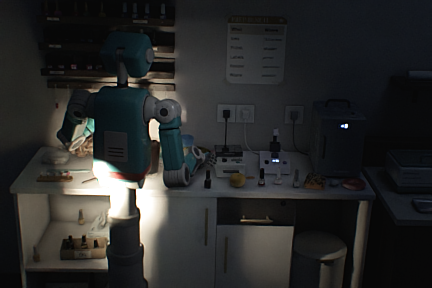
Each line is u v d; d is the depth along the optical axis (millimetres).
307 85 2676
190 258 2449
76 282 2669
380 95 2699
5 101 2677
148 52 1930
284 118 2728
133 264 2113
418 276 2334
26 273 2498
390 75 2667
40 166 2520
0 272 2980
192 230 2404
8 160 2775
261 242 2429
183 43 2601
